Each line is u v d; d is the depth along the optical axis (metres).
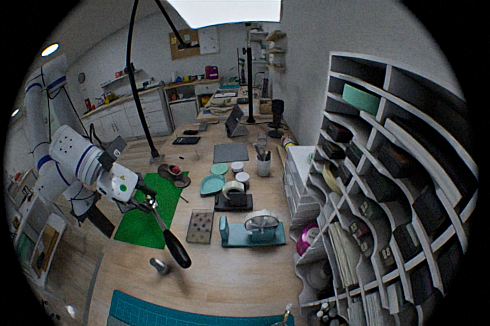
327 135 0.193
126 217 0.440
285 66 0.800
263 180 0.556
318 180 0.250
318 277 0.262
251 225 0.360
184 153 0.716
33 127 0.163
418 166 0.093
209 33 1.863
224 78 2.451
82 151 0.242
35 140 0.175
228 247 0.376
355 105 0.123
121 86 2.327
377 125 0.093
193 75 2.285
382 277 0.073
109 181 0.301
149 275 0.306
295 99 0.726
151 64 2.142
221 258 0.353
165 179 0.580
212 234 0.406
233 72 2.378
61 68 0.233
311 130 0.578
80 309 0.467
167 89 2.205
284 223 0.421
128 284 0.275
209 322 0.230
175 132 0.912
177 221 0.438
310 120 0.576
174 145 0.784
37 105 0.167
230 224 0.416
